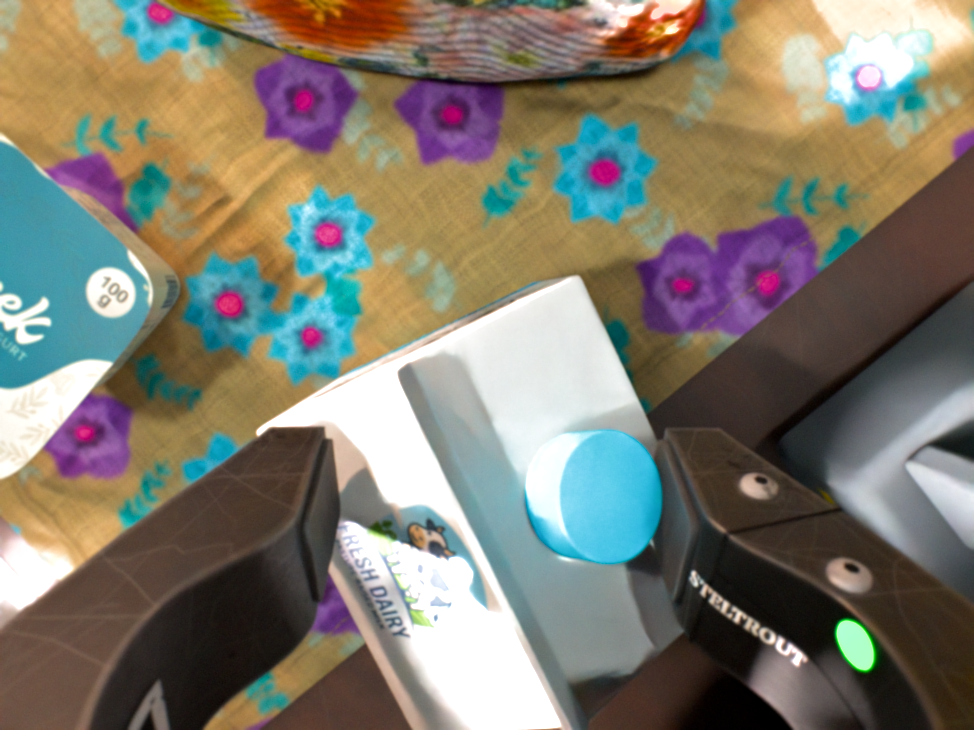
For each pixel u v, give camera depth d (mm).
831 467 164
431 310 197
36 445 149
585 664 104
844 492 158
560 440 103
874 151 193
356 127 192
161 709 75
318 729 210
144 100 192
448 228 195
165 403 199
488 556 87
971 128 193
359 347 198
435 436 91
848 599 76
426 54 164
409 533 107
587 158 193
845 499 160
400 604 112
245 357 198
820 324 199
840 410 182
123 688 68
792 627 82
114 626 71
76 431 200
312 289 196
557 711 86
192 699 82
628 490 101
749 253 196
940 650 70
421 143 193
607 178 194
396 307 197
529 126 192
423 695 116
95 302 145
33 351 146
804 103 192
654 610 111
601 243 195
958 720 63
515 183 194
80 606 73
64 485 202
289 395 199
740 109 192
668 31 157
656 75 191
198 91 191
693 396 201
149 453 201
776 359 200
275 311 197
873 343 199
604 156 193
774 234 196
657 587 112
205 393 199
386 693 209
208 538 82
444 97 192
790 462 186
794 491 92
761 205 195
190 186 194
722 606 89
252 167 193
